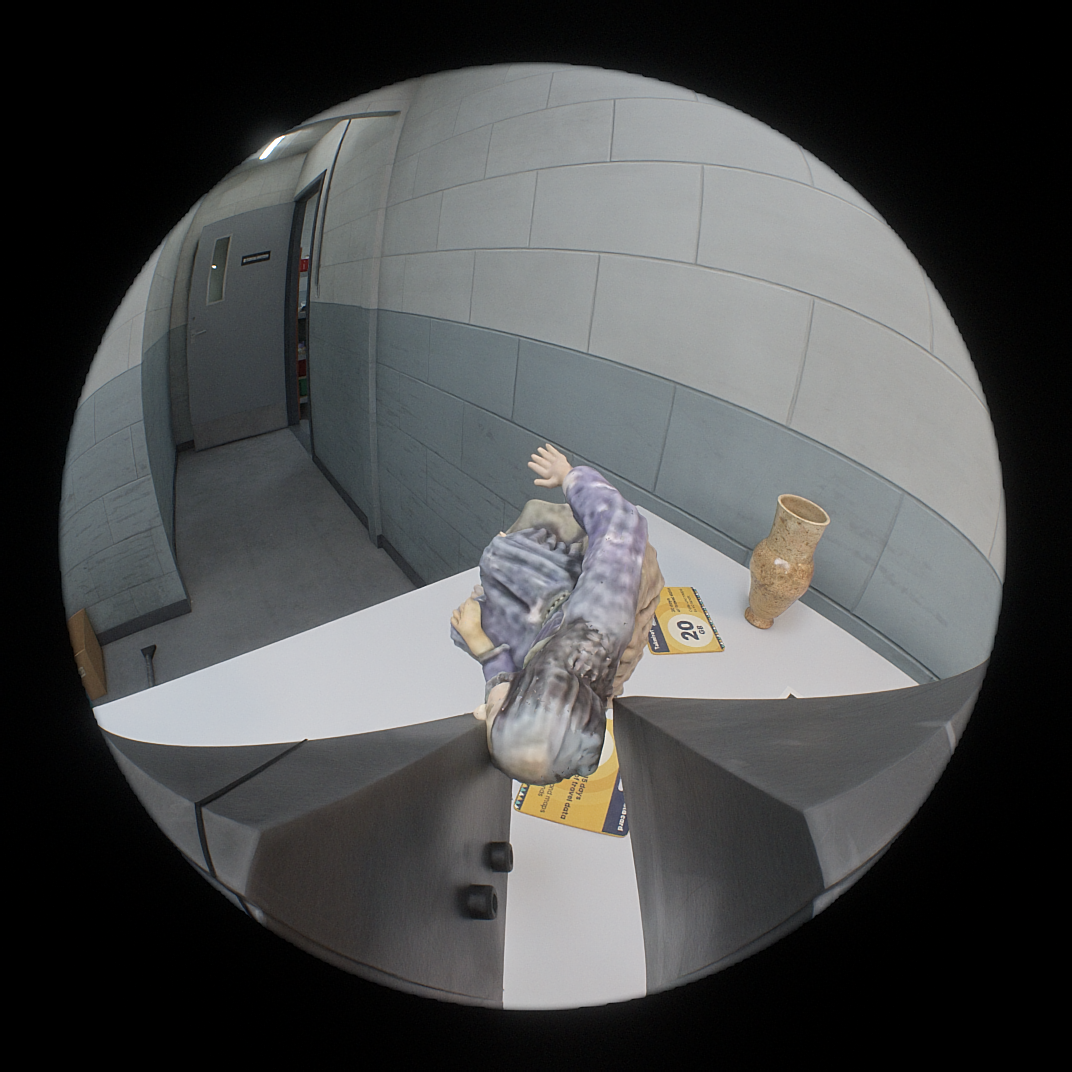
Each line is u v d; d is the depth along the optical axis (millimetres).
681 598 601
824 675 489
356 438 2144
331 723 387
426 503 1695
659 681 479
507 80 706
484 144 906
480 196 996
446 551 1672
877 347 467
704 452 778
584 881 283
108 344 802
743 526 756
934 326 349
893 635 554
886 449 510
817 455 611
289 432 3448
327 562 2065
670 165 592
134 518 1270
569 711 68
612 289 813
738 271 604
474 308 1160
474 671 471
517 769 66
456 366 1302
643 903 53
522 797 347
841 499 596
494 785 71
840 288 476
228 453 3041
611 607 88
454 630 139
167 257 1290
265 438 3320
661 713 58
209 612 1646
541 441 1109
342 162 1657
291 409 3520
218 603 1704
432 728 64
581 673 80
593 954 217
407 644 492
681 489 840
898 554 529
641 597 106
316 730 377
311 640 474
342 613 1793
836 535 617
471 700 438
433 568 1806
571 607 91
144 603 1420
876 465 531
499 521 1346
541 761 65
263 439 3300
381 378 1741
